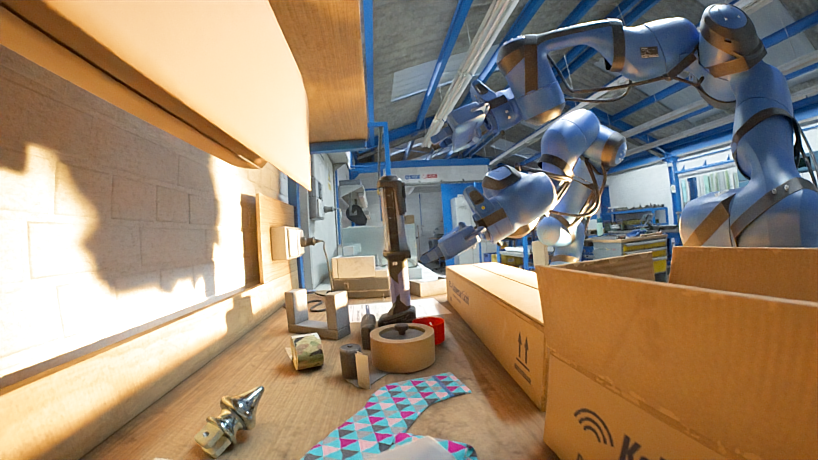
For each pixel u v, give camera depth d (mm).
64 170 260
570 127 691
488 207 603
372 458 138
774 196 203
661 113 5596
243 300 686
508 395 353
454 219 6674
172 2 88
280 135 249
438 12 2817
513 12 3199
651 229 4722
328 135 1180
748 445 61
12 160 180
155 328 370
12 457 96
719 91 356
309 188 361
